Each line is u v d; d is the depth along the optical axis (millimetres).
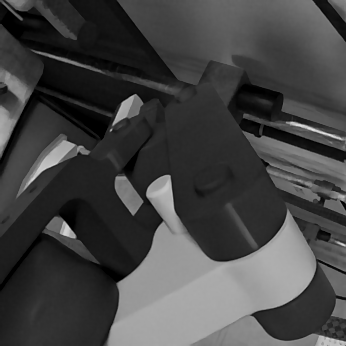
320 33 536
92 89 1337
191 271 52
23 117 660
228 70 605
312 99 751
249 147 56
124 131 95
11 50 572
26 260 62
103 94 1344
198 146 65
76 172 76
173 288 51
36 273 56
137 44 804
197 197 51
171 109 91
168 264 56
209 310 53
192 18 621
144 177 99
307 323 57
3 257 58
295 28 547
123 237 84
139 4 633
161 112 124
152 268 57
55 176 72
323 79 660
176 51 769
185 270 53
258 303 54
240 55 689
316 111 797
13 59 583
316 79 670
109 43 855
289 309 55
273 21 550
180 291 50
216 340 2219
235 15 570
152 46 787
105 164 84
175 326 52
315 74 654
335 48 558
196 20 623
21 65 604
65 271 53
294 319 56
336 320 217
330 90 688
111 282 55
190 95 91
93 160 81
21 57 598
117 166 87
